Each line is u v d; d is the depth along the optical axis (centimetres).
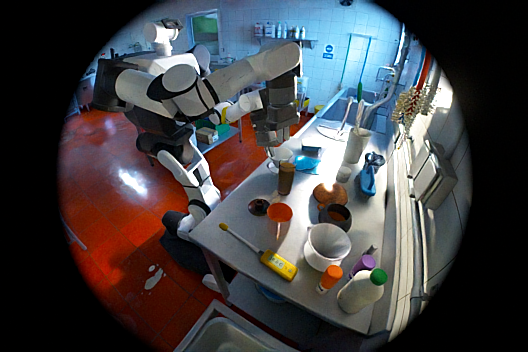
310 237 48.8
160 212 175.2
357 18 249.0
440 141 45.1
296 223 64.8
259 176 85.2
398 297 37.3
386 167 94.4
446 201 33.9
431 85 38.1
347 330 40.6
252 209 68.5
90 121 367.9
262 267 52.1
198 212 97.2
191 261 121.8
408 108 58.6
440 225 33.1
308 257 50.8
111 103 45.8
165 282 124.0
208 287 120.1
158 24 49.0
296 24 299.0
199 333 39.6
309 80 346.5
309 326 89.2
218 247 56.7
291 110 54.2
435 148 41.0
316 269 48.3
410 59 118.9
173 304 112.8
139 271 128.3
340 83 315.5
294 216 67.3
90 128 336.1
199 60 73.7
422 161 42.5
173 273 129.9
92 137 302.7
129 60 51.7
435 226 35.0
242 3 316.8
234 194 75.4
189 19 398.9
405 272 39.8
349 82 312.9
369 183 76.0
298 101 345.0
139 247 144.2
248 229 62.3
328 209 67.3
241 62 41.1
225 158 253.6
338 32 275.7
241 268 51.7
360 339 43.7
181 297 117.0
